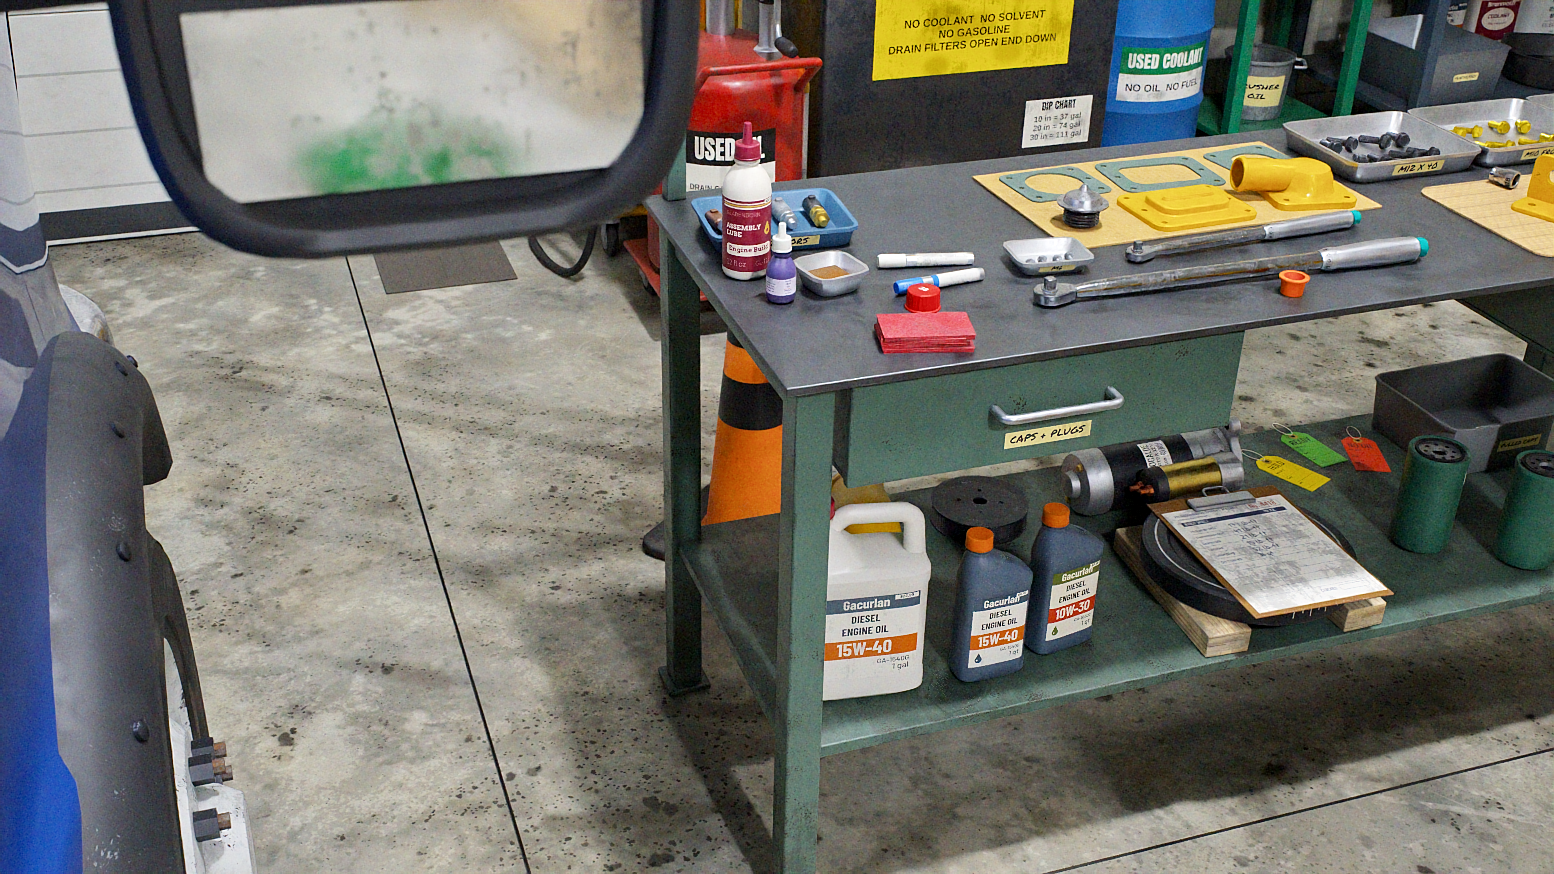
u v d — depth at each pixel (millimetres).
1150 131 4802
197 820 1726
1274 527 2532
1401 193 2453
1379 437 2969
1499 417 3036
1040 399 2011
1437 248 2266
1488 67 4975
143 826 1301
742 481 3043
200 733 2094
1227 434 2711
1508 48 4958
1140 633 2428
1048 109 4398
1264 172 2379
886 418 1947
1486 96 5037
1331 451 2917
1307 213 2364
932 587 2524
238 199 571
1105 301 2092
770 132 3728
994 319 2039
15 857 1141
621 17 585
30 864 1172
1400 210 2391
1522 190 2461
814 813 2232
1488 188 2467
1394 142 2645
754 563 2574
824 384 1880
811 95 4213
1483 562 2614
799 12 4207
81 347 1651
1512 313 2389
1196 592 2399
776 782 2231
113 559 1399
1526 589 2549
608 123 602
